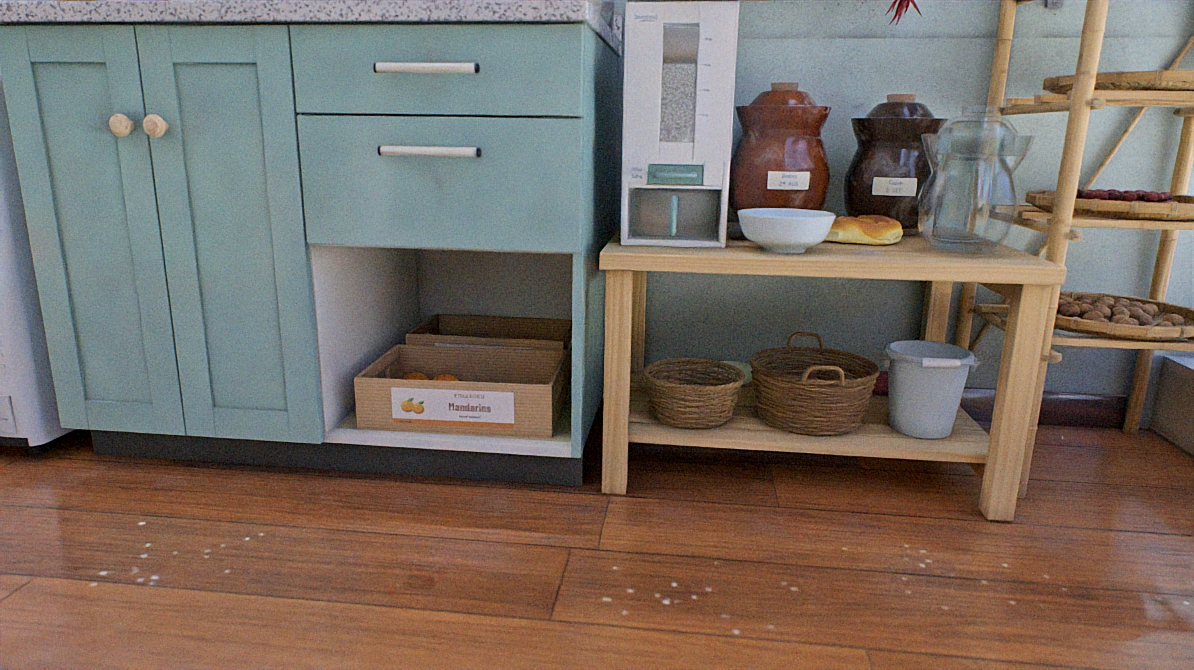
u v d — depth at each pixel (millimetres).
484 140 1304
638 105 1375
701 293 1916
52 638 1048
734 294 1906
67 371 1516
